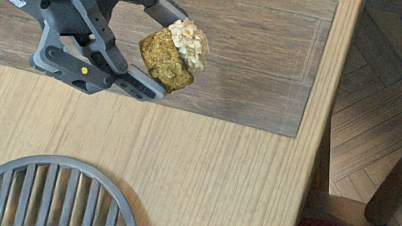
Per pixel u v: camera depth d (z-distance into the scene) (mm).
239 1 814
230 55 789
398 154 1526
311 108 756
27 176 742
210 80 780
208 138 756
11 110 794
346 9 797
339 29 789
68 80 620
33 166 745
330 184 1518
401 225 1466
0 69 817
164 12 674
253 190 728
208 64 787
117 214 717
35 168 745
